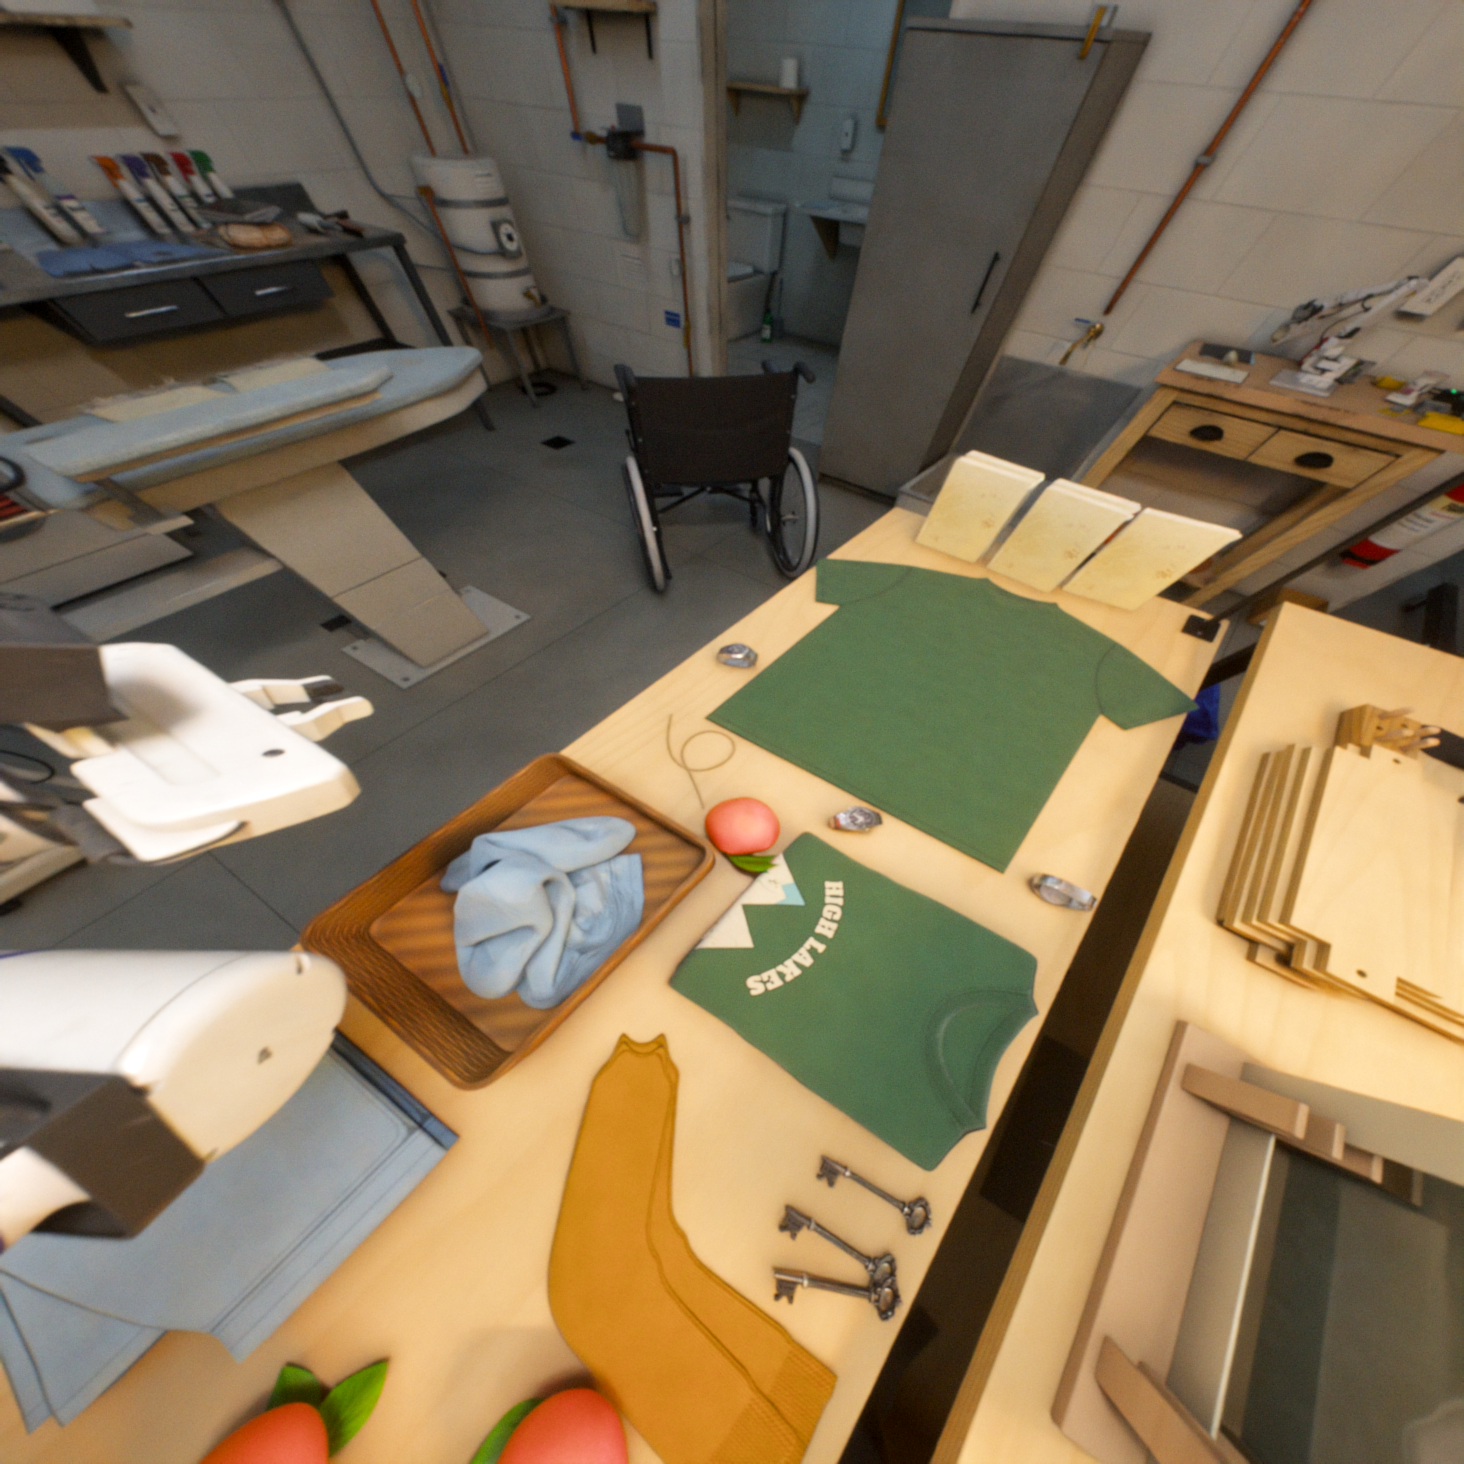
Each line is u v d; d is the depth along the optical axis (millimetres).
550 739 1595
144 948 1202
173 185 1749
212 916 1250
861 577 935
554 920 488
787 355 3551
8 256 1583
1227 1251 351
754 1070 490
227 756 224
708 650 816
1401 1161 306
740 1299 400
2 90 1482
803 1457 355
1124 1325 344
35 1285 373
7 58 1458
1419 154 1157
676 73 1722
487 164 2080
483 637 1826
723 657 799
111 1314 366
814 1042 459
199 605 1876
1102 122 1314
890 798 666
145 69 1619
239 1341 359
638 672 1774
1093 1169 401
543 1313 393
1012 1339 347
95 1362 354
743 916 519
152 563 1940
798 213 3127
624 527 2274
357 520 1238
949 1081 451
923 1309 726
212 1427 356
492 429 2737
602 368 3023
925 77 1273
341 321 2372
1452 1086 444
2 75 1469
